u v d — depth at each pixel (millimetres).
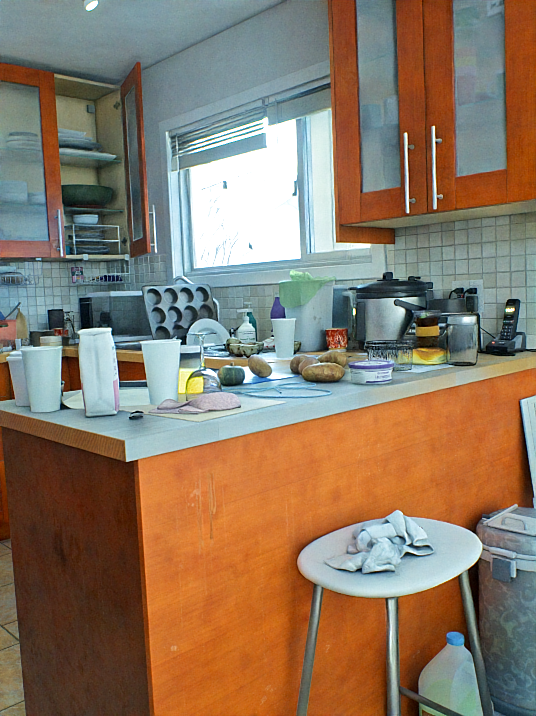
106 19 3069
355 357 2283
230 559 1309
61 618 1478
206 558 1269
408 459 1699
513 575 1734
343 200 2397
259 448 1350
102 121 4105
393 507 1664
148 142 3814
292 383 1722
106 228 4108
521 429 2105
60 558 1451
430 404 1756
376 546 1255
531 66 1866
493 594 1799
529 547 1718
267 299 3212
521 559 1727
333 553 1356
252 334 2925
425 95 2118
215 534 1281
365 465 1582
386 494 1642
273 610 1395
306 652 1364
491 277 2369
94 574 1343
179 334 3060
